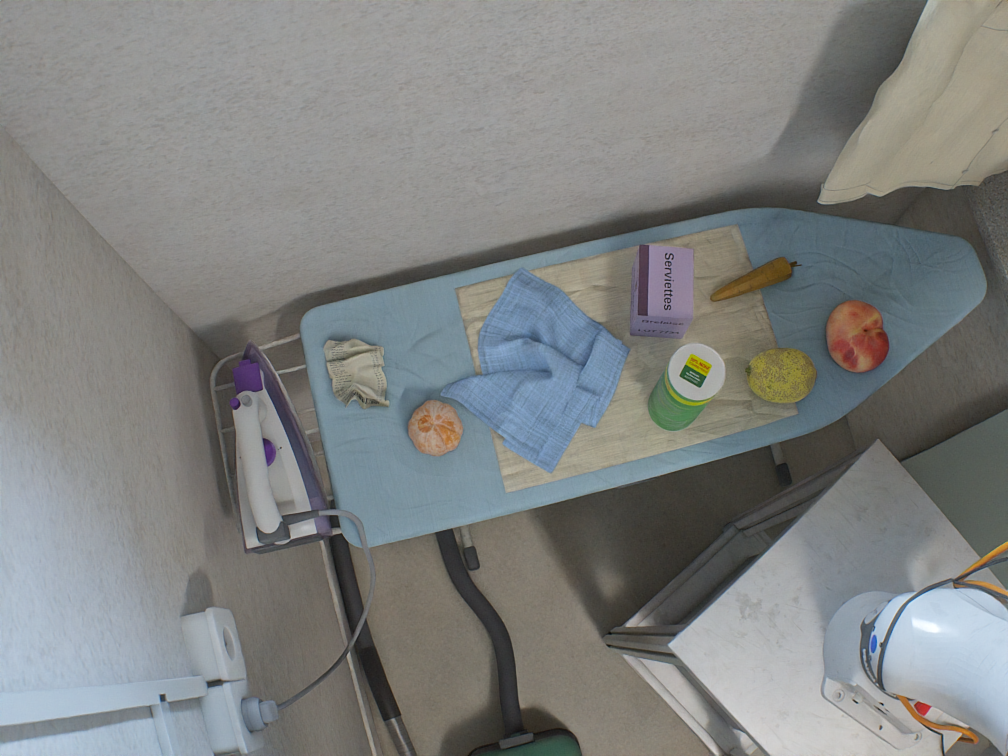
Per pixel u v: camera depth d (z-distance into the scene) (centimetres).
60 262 86.9
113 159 88.1
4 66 68.6
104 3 66.3
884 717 112.3
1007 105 97.4
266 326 143.0
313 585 181.5
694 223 133.8
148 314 115.1
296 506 117.4
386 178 108.9
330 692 167.4
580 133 110.2
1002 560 81.1
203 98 83.4
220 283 123.7
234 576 125.9
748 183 136.6
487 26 85.1
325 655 173.2
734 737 183.7
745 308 130.5
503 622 202.3
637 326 125.5
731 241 133.1
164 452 108.9
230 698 95.5
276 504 117.4
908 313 130.7
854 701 110.5
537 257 132.2
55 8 64.5
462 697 200.1
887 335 129.8
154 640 88.0
